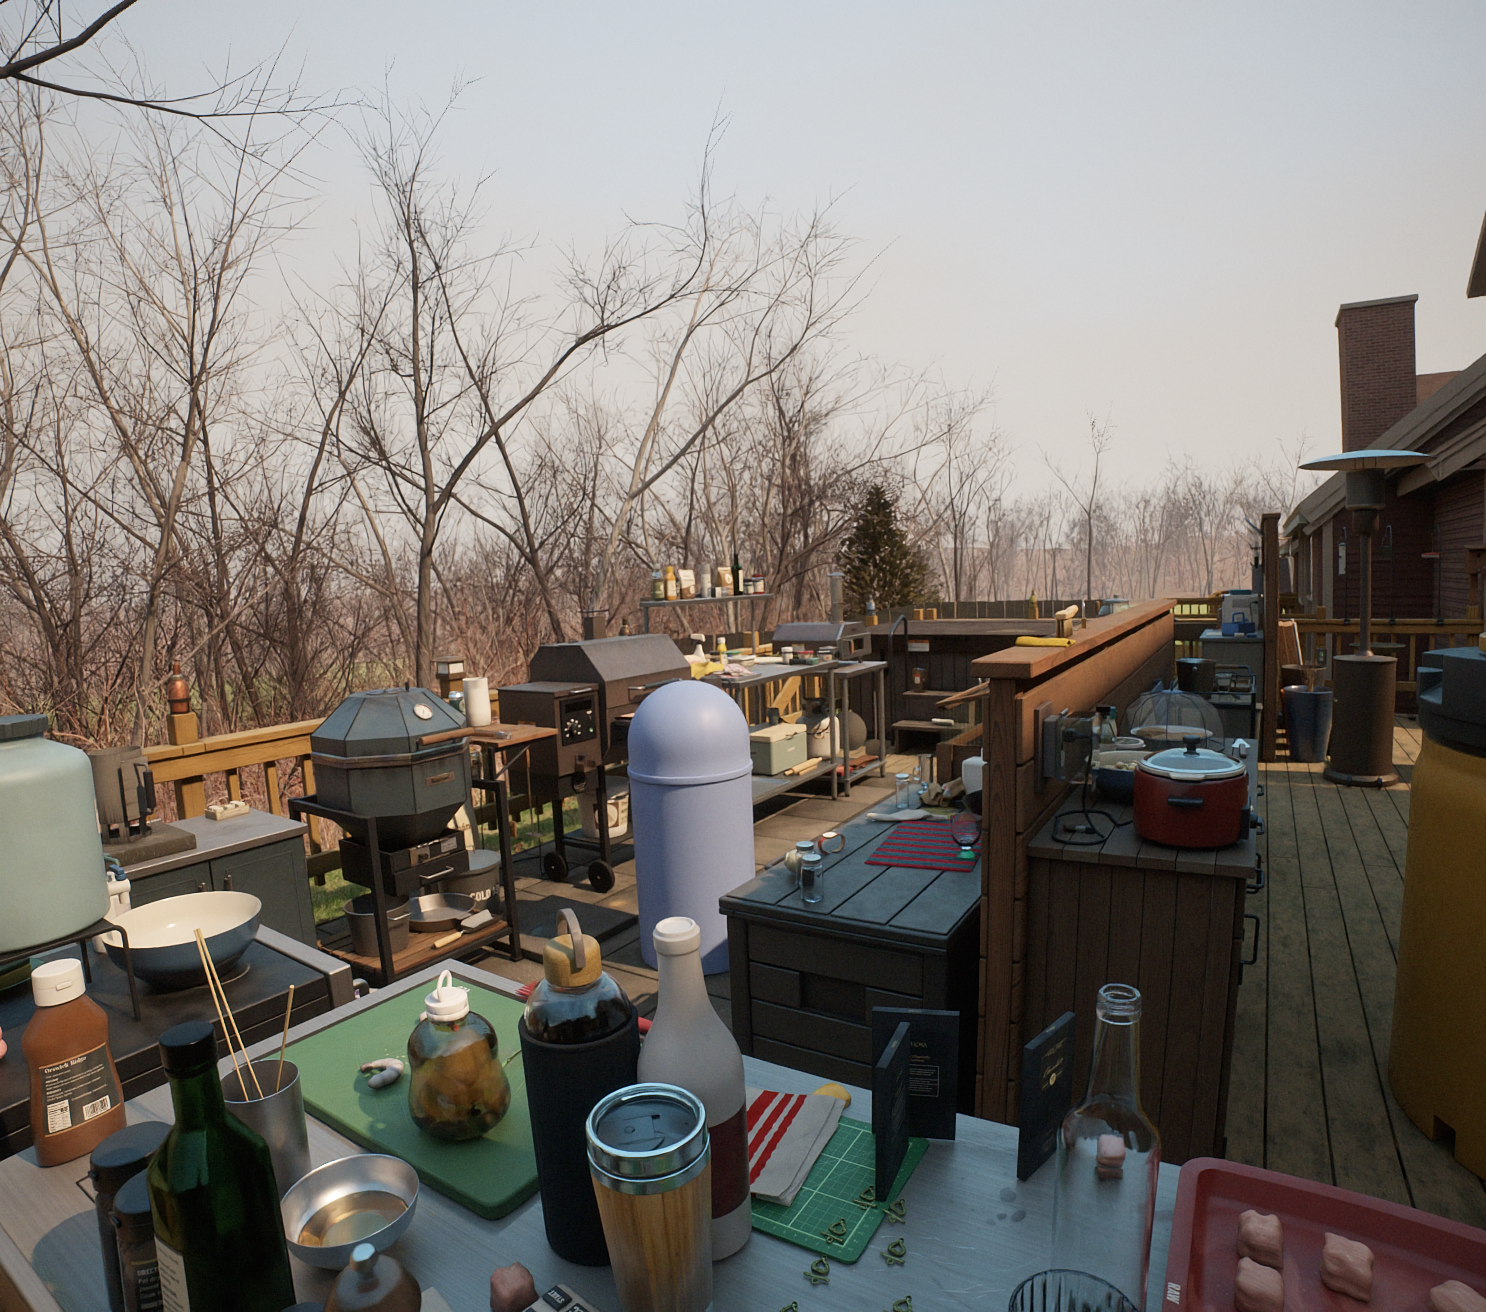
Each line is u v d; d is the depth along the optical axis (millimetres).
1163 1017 1651
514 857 4553
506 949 3320
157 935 1285
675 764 3016
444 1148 756
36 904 984
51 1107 719
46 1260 620
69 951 1317
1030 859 1774
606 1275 607
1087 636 2240
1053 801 1977
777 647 5892
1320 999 2548
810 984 2113
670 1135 544
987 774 1759
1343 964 2763
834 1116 799
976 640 6900
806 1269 608
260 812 2842
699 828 3037
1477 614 6878
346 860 3024
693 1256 535
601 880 3980
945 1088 750
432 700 3014
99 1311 573
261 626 11138
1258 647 5870
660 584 4775
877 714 7487
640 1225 517
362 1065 883
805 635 5801
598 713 3906
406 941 2978
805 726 5543
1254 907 3334
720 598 5156
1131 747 2329
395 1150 751
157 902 1303
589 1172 606
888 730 7445
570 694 3736
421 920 3232
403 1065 887
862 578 23040
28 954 975
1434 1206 1666
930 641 7114
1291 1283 554
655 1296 530
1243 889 1586
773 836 4806
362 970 2819
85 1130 737
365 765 2784
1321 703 5604
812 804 5454
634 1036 631
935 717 6926
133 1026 1073
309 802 2921
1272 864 3806
